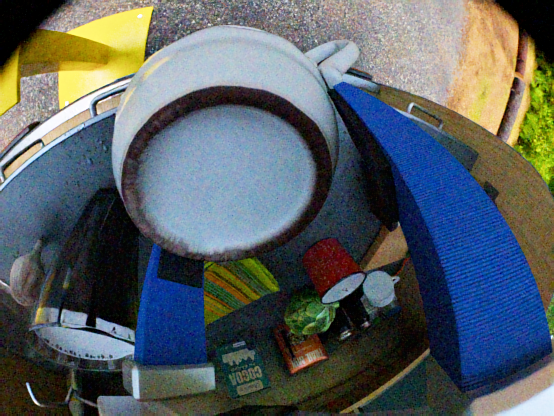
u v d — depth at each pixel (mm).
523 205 201
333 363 609
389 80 773
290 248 303
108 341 93
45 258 122
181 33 345
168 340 55
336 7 347
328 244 306
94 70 267
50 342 61
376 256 406
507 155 198
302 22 433
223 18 345
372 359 618
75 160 88
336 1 311
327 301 328
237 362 506
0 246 61
